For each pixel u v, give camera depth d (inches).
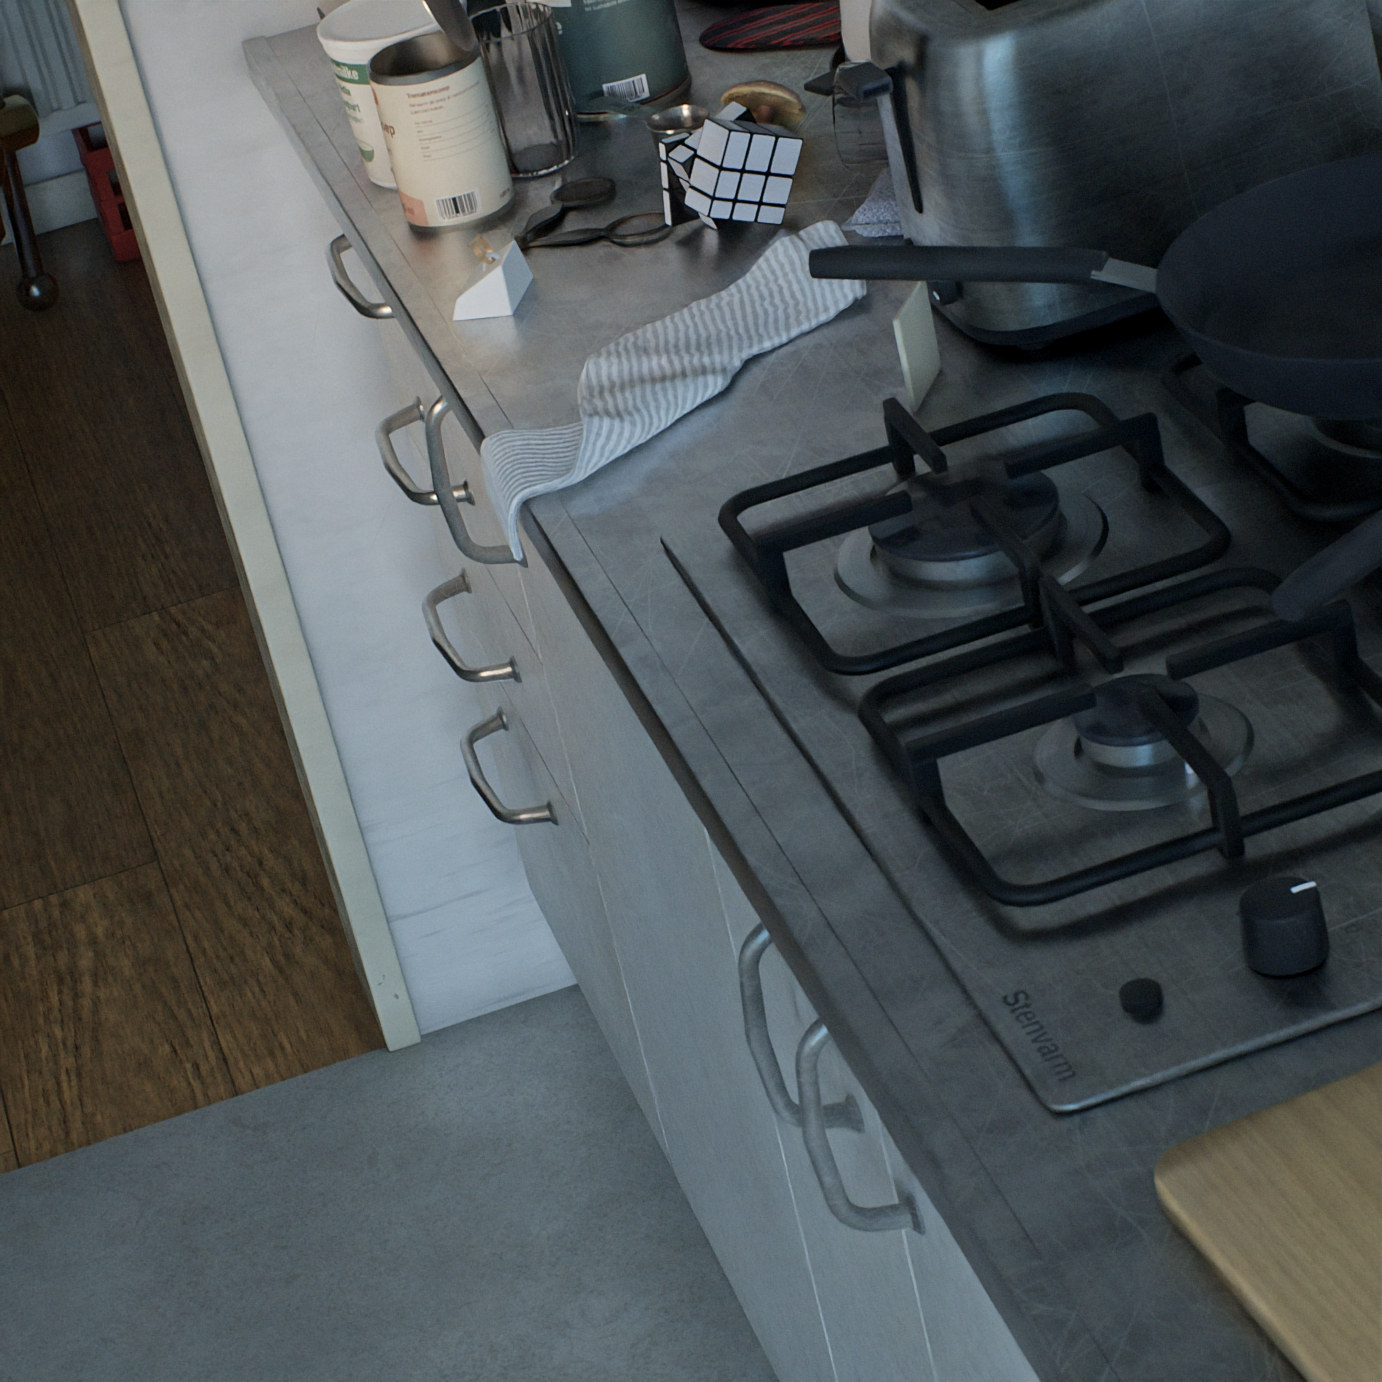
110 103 112.14
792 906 66.86
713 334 88.01
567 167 99.29
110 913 140.77
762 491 79.26
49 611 163.35
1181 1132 59.37
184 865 142.69
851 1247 82.53
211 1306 119.08
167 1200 124.43
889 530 75.85
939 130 82.21
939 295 84.43
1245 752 67.88
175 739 151.27
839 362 85.83
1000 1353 68.95
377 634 122.68
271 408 118.26
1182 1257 56.79
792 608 74.55
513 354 89.78
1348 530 74.14
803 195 94.53
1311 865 64.53
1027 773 68.85
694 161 92.39
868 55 97.15
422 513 121.25
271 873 140.92
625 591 78.46
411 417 112.12
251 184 114.91
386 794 125.33
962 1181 59.22
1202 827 66.20
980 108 81.38
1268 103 82.94
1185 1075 60.60
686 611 77.19
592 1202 119.76
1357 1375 52.90
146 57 112.32
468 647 121.59
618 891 103.23
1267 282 79.98
